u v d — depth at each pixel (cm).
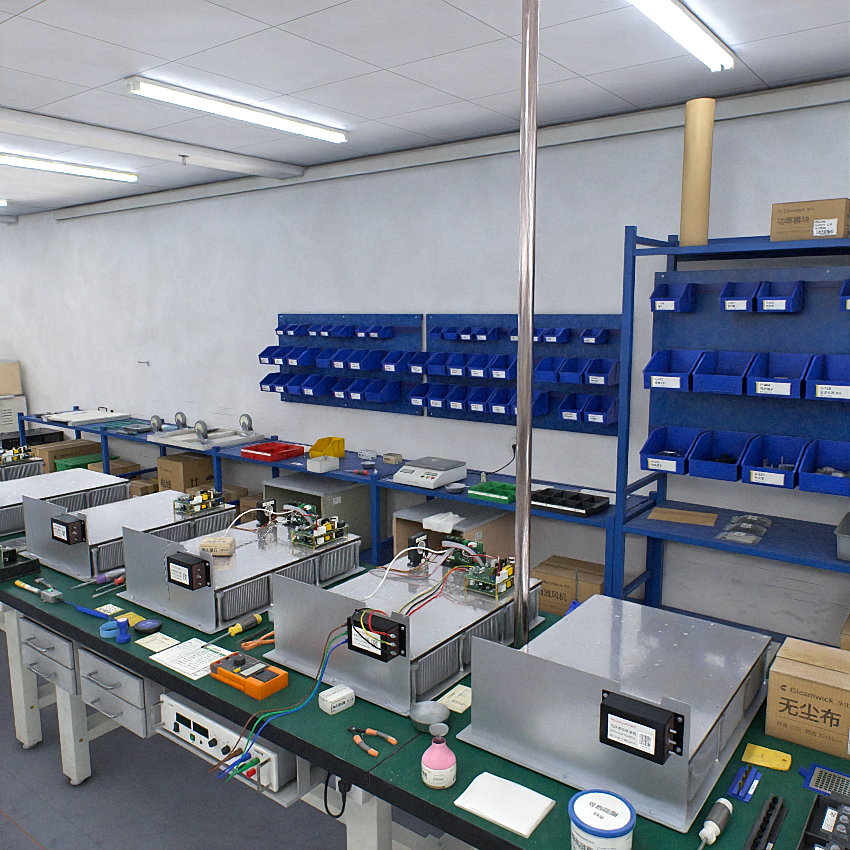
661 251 315.8
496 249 436.5
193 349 626.7
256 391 584.0
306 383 520.4
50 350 776.3
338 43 276.3
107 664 207.7
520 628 186.3
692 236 314.3
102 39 270.8
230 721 180.7
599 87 333.9
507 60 296.5
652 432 335.7
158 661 191.4
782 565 361.8
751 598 372.8
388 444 507.1
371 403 508.9
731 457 333.7
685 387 310.7
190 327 625.4
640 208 381.9
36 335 790.6
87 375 737.2
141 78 314.8
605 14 250.2
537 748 146.5
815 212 282.0
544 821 131.5
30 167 515.1
